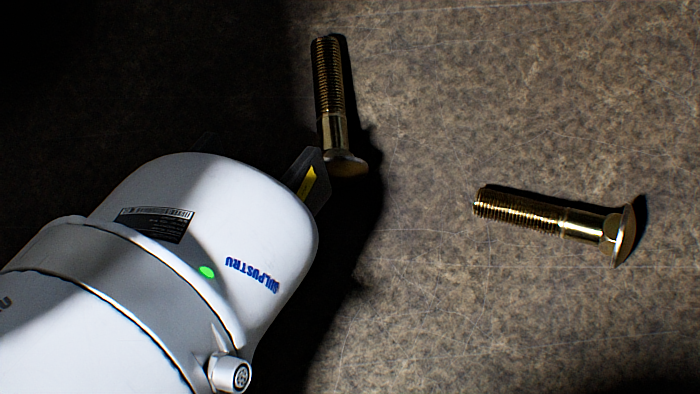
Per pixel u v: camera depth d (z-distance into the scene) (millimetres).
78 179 460
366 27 472
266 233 377
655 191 452
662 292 443
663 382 435
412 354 440
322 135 447
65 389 318
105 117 466
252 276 369
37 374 317
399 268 448
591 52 467
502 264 447
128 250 349
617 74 464
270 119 464
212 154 400
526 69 466
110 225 355
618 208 451
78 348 326
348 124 462
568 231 436
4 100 469
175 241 366
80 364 323
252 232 375
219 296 355
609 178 454
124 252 348
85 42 474
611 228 432
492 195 443
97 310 335
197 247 366
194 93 467
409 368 439
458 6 473
